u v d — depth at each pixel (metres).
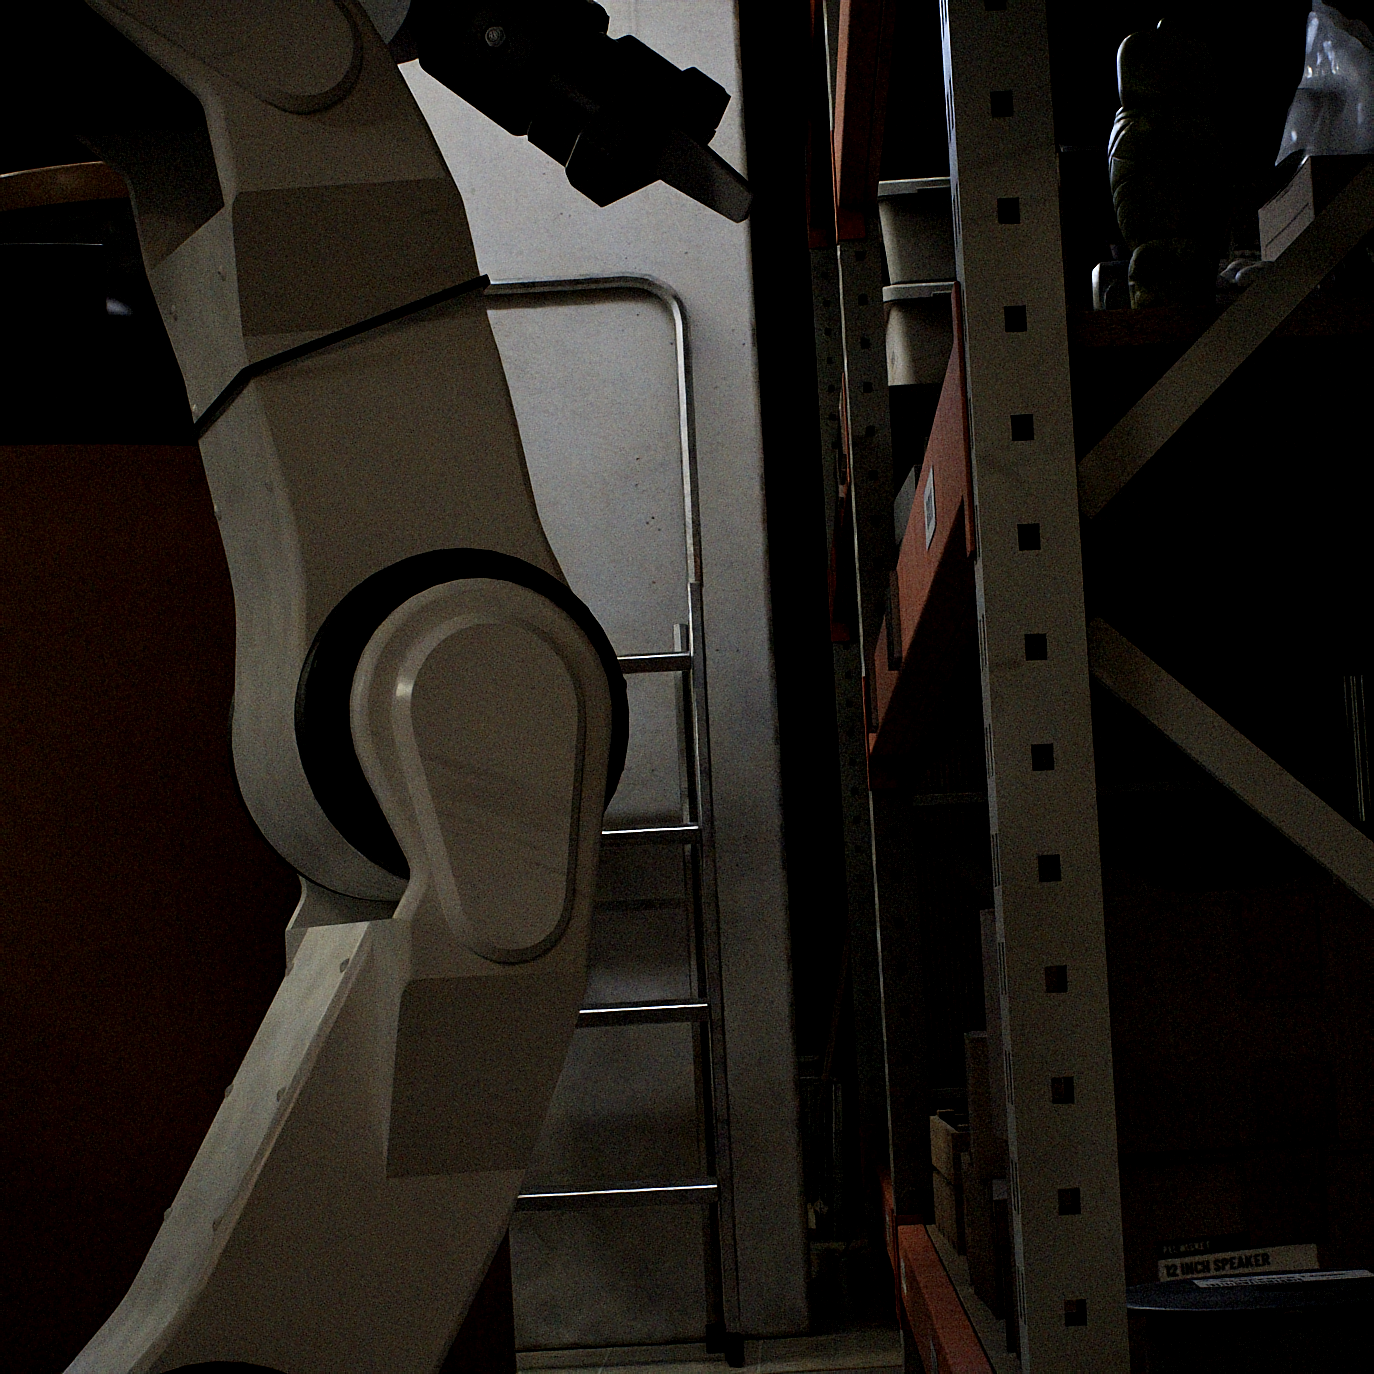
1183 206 1.734
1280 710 4.180
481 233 4.843
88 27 1.458
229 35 1.451
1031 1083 1.615
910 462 4.716
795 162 7.657
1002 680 1.625
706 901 4.589
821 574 7.609
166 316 1.580
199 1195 1.507
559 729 1.472
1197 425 1.980
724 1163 4.508
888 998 3.997
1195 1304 1.776
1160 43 1.724
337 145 1.475
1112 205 4.216
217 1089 3.079
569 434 4.828
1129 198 1.742
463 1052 1.471
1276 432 2.024
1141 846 4.172
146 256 1.590
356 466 1.495
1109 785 4.175
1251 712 4.180
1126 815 4.174
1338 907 2.319
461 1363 3.284
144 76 1.481
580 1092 4.780
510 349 4.834
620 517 4.822
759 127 7.661
